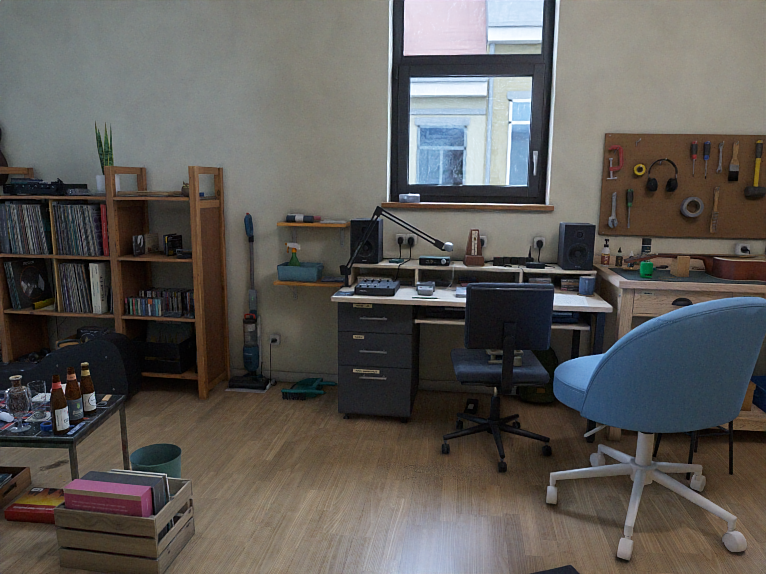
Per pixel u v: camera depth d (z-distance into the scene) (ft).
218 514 7.843
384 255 12.376
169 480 7.283
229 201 12.637
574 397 7.471
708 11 10.698
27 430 7.321
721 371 6.616
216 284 12.487
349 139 12.045
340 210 12.335
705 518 7.829
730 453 8.992
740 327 6.458
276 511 7.941
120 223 11.915
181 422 10.850
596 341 9.836
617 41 11.012
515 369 9.262
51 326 13.799
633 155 11.263
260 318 12.989
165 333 12.686
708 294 9.610
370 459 9.495
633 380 6.696
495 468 9.231
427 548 7.165
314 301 12.772
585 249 10.797
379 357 10.660
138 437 10.176
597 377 7.004
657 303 9.751
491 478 8.912
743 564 6.847
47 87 12.752
